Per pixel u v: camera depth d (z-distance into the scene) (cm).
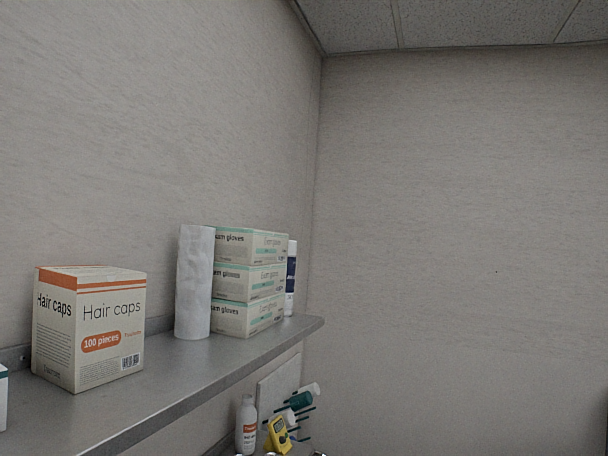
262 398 116.0
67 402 36.4
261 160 109.9
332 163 157.3
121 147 58.8
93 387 41.0
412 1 112.5
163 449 71.9
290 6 123.5
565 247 120.2
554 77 123.3
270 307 84.6
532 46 125.6
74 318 38.7
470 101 135.8
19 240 42.7
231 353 62.2
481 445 127.8
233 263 73.8
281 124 122.5
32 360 42.0
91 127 52.6
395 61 148.2
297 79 134.0
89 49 50.5
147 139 64.6
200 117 79.6
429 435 135.8
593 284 115.8
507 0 103.4
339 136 156.6
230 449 95.3
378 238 148.3
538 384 121.3
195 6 74.0
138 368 48.6
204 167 82.6
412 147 144.4
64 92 47.4
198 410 84.3
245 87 97.7
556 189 122.2
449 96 139.1
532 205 125.5
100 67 52.9
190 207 78.6
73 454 27.9
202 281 68.5
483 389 129.1
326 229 157.0
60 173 48.0
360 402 147.6
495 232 130.6
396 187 146.3
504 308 127.9
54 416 33.1
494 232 130.7
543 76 124.9
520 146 127.8
